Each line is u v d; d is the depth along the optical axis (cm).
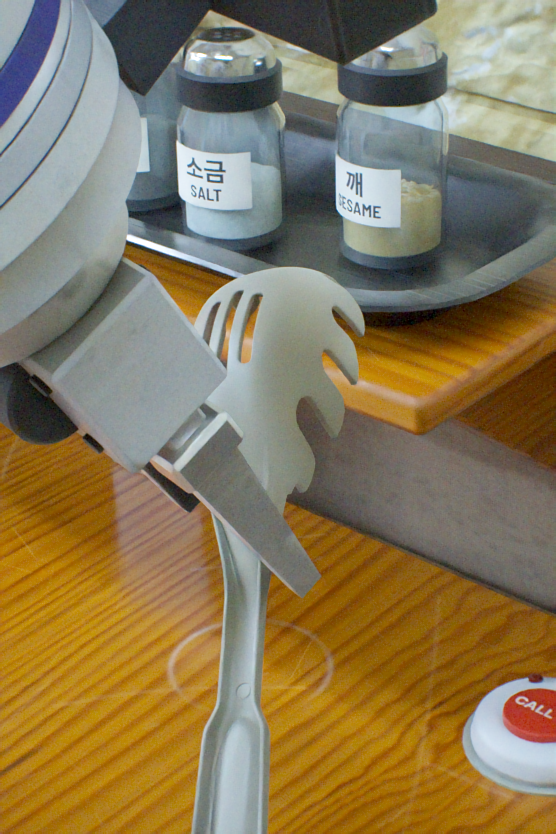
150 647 81.7
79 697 78.6
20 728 76.8
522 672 79.4
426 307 60.6
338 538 89.3
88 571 87.2
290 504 92.2
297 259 68.7
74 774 74.2
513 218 68.8
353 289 61.7
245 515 47.7
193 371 43.9
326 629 82.6
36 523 91.1
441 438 88.8
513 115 79.5
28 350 41.9
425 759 74.5
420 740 75.6
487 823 71.0
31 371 42.5
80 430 44.9
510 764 72.7
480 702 77.7
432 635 82.0
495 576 89.9
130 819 71.7
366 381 60.7
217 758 49.7
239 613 51.5
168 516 91.4
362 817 71.5
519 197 69.1
